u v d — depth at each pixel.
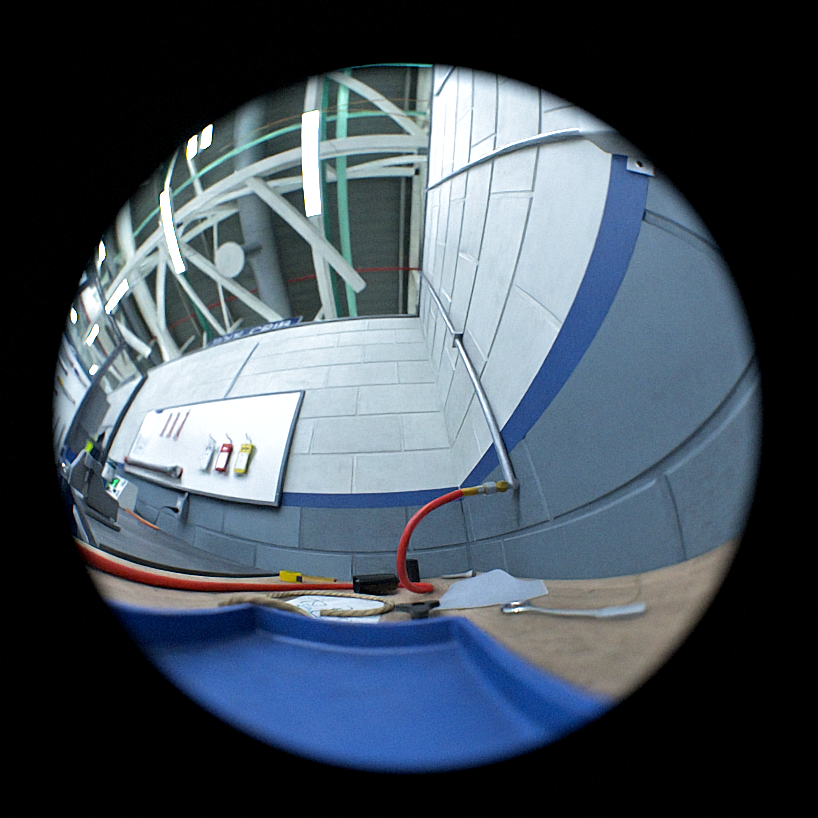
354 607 0.252
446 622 0.121
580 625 0.069
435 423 0.951
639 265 0.078
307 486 0.746
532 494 0.324
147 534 0.224
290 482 0.748
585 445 0.208
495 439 0.432
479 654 0.068
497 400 0.461
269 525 0.631
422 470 0.812
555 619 0.099
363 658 0.088
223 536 0.562
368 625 0.118
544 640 0.074
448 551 0.625
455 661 0.078
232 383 1.069
